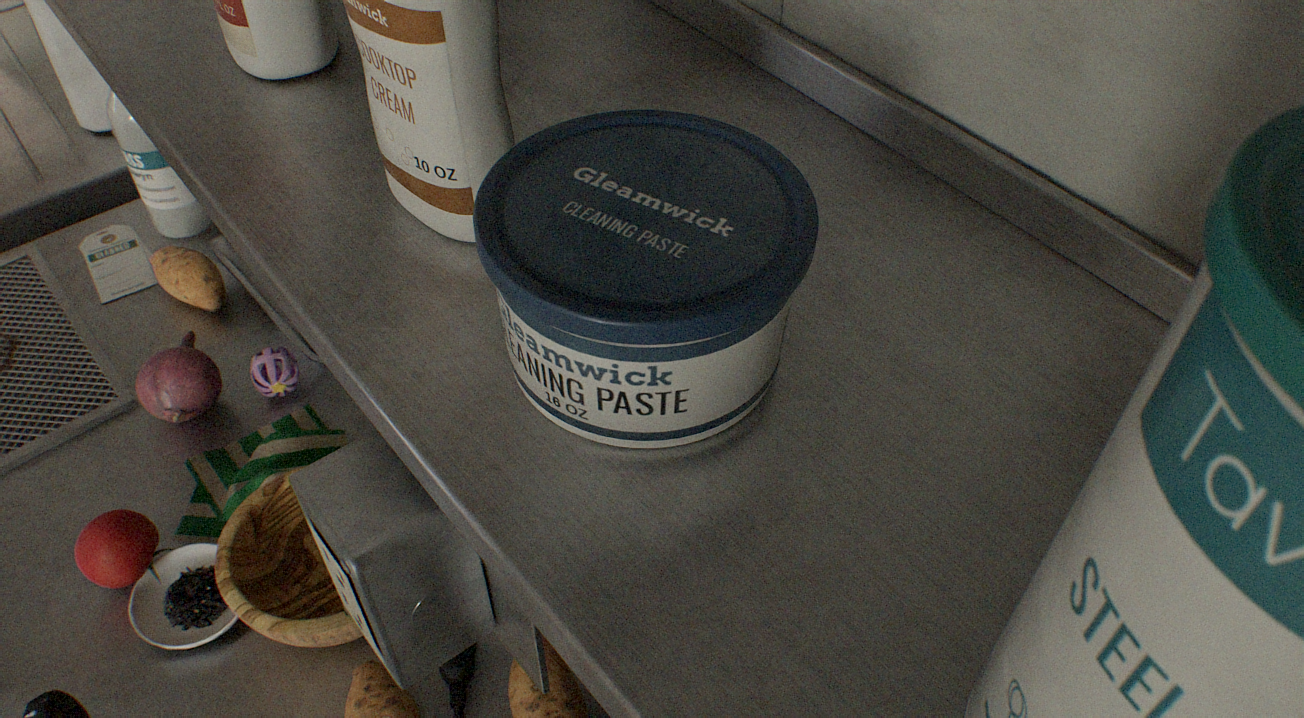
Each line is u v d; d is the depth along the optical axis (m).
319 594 0.791
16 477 0.873
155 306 1.030
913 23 0.440
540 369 0.329
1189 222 0.380
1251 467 0.144
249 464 0.870
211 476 0.871
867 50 0.469
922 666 0.290
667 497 0.329
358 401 0.372
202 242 1.102
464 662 0.742
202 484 0.867
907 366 0.374
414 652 0.403
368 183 0.440
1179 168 0.372
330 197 0.432
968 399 0.364
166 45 0.517
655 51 0.526
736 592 0.305
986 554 0.318
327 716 0.737
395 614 0.377
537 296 0.295
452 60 0.348
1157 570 0.170
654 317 0.290
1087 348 0.384
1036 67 0.401
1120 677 0.187
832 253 0.417
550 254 0.310
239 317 1.023
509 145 0.390
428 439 0.342
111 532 0.760
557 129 0.355
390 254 0.408
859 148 0.471
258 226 0.417
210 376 0.901
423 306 0.387
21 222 1.126
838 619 0.300
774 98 0.498
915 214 0.438
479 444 0.342
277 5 0.465
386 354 0.369
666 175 0.340
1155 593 0.171
